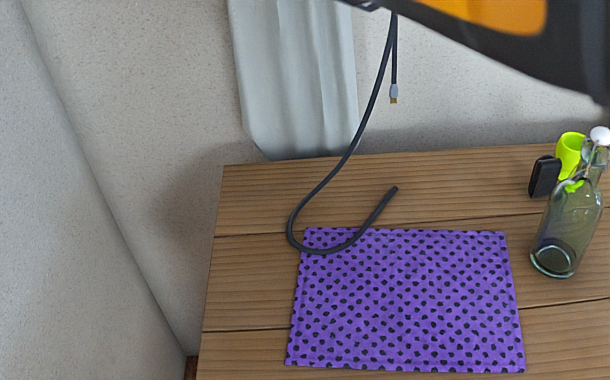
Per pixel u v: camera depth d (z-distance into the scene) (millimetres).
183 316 1308
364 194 744
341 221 711
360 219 710
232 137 905
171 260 1143
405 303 604
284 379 550
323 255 666
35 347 695
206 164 947
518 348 546
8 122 672
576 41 110
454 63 810
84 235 898
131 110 856
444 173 763
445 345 559
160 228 1067
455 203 718
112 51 775
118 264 1043
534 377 522
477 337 562
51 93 801
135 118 868
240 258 677
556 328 562
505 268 626
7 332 630
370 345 568
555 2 109
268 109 796
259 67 742
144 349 1139
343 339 576
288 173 789
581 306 578
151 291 1227
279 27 682
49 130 791
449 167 772
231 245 694
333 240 683
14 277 663
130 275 1104
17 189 689
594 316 566
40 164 758
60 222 811
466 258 643
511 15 128
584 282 602
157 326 1244
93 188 950
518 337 556
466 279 620
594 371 517
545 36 119
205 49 783
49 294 754
